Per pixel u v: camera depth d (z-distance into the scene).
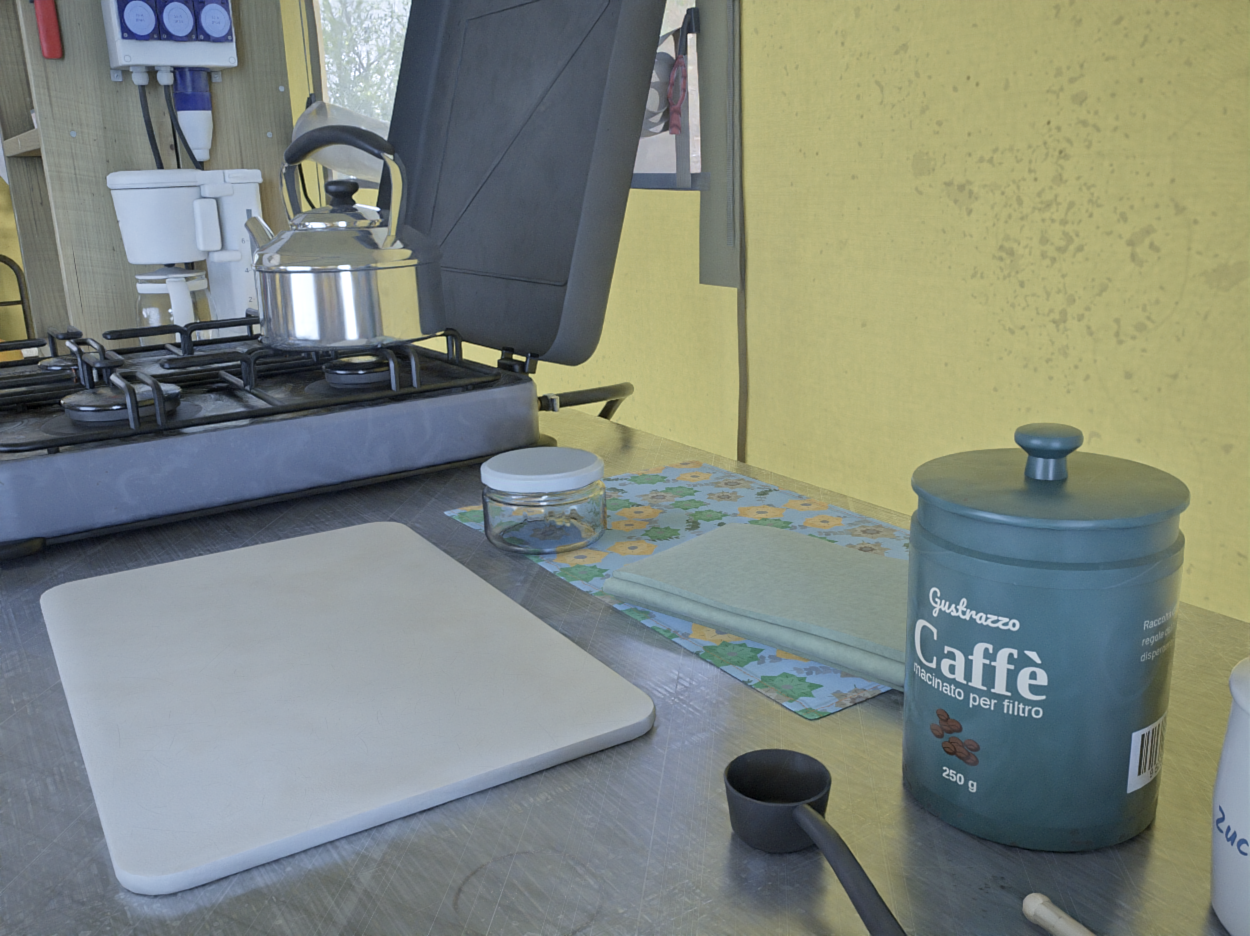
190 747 0.504
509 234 1.181
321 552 0.757
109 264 1.762
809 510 0.835
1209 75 0.652
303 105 2.018
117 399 0.892
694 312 1.122
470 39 1.307
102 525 0.811
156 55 1.638
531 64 1.178
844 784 0.471
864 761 0.489
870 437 0.939
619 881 0.413
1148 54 0.680
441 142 1.345
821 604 0.602
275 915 0.401
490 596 0.668
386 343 0.953
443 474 0.973
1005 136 0.778
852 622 0.577
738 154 1.003
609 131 0.979
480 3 1.295
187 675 0.577
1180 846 0.422
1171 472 0.718
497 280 1.193
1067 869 0.411
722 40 0.995
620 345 1.254
